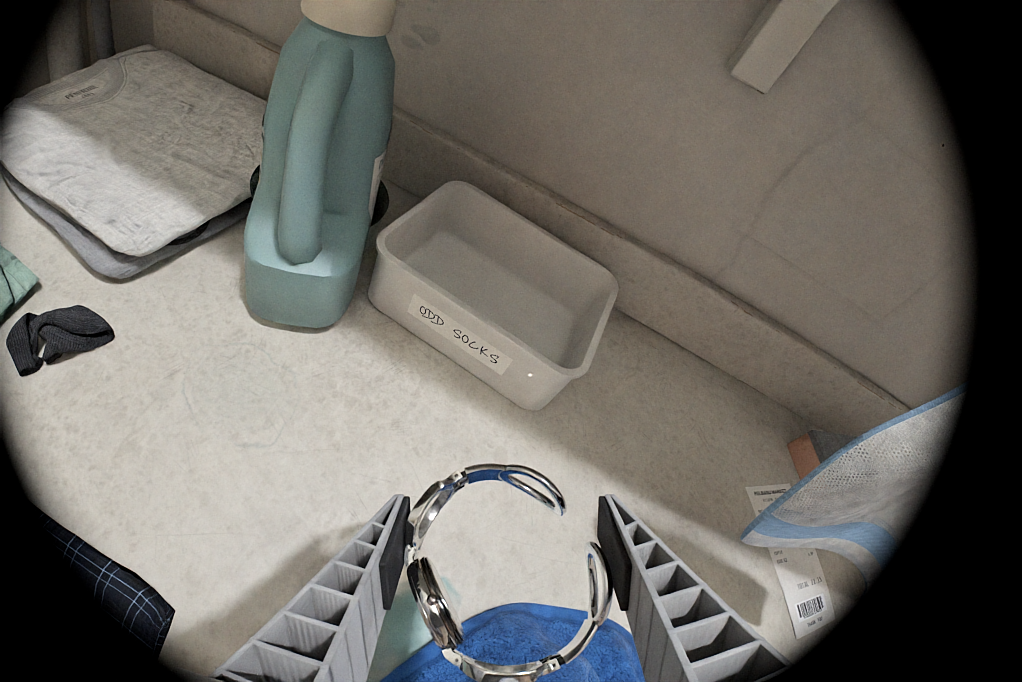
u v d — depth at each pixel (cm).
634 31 36.8
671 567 9.7
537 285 49.1
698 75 36.9
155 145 39.9
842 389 46.6
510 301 47.1
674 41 36.1
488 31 41.5
